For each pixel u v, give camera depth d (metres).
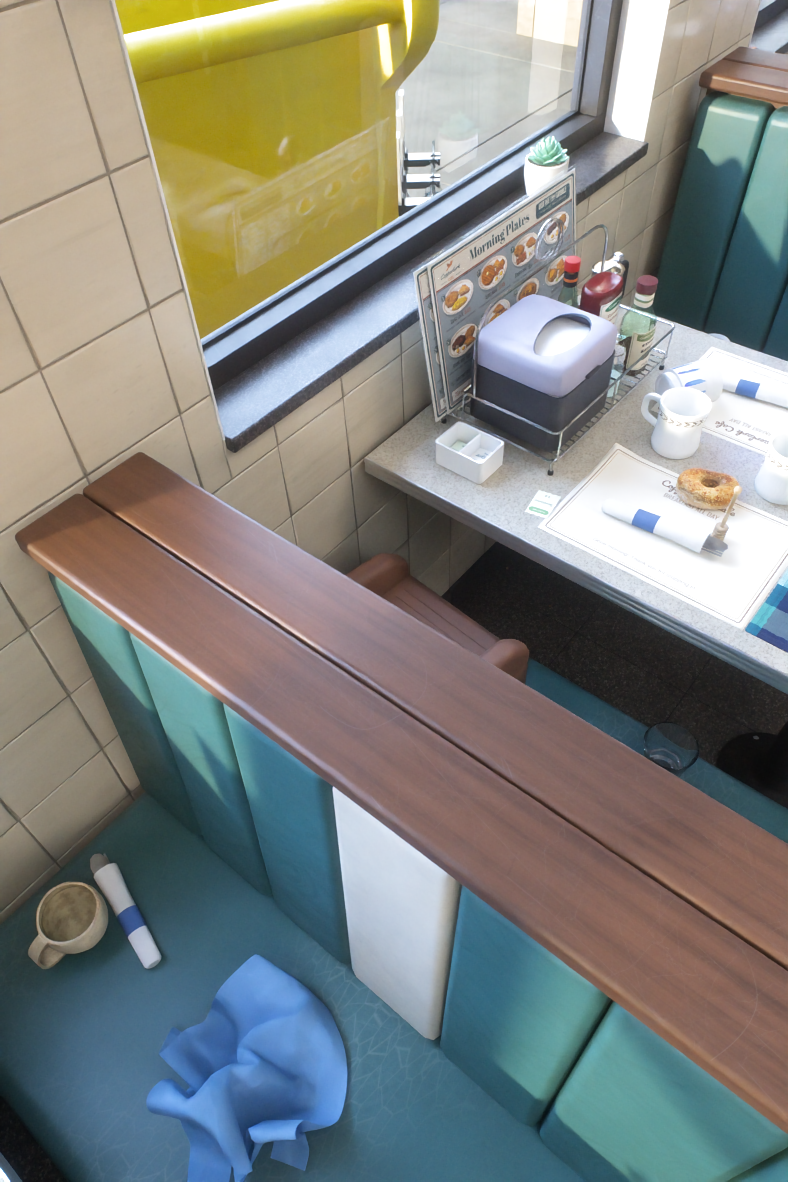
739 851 0.677
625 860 0.684
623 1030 0.679
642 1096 0.735
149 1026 1.155
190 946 1.221
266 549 0.917
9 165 0.791
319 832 0.895
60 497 1.020
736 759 1.871
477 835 0.694
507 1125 1.064
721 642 1.182
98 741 1.305
